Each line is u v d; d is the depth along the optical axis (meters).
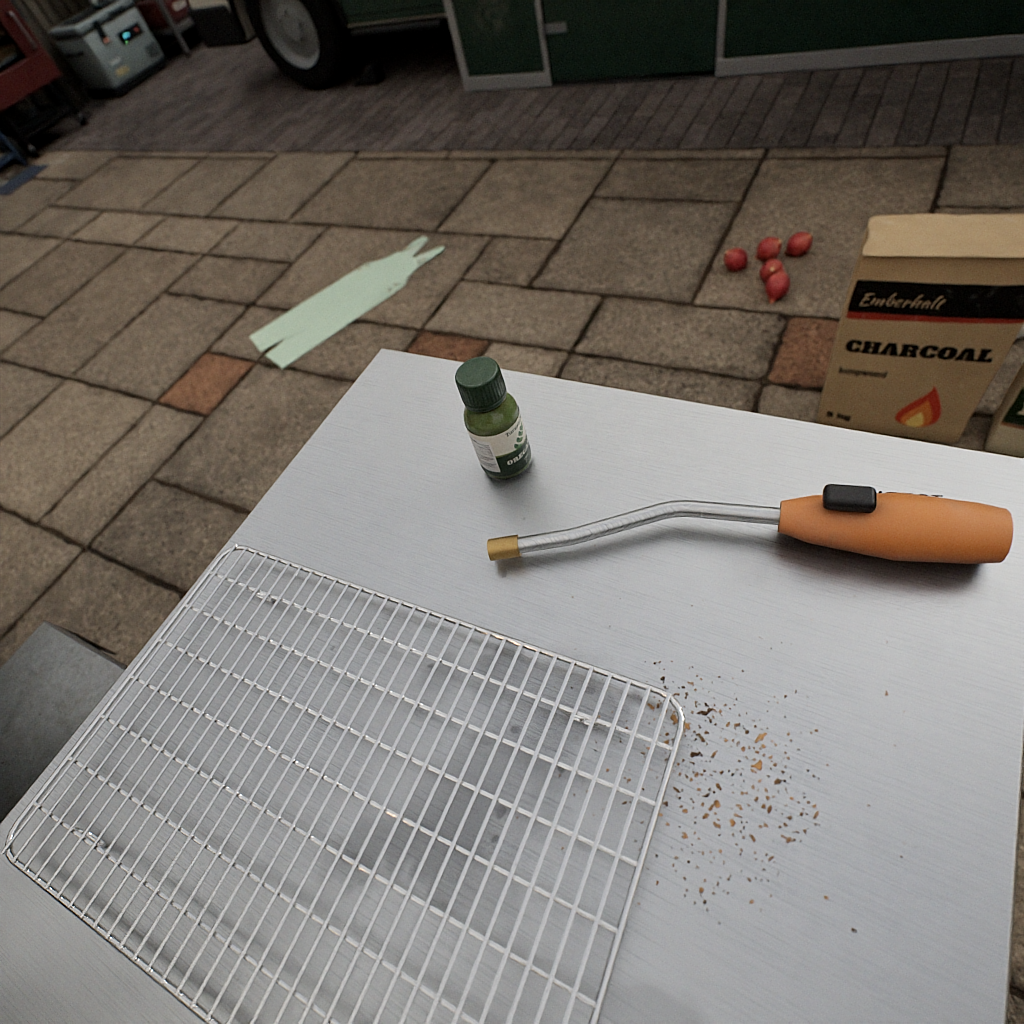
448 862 0.362
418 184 2.920
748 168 2.359
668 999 0.304
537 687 0.411
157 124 4.376
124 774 0.444
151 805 0.426
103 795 0.438
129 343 2.677
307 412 2.117
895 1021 0.283
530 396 0.573
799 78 2.661
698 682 0.389
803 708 0.366
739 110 2.626
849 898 0.311
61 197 3.957
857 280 1.253
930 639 0.372
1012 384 1.376
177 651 0.497
